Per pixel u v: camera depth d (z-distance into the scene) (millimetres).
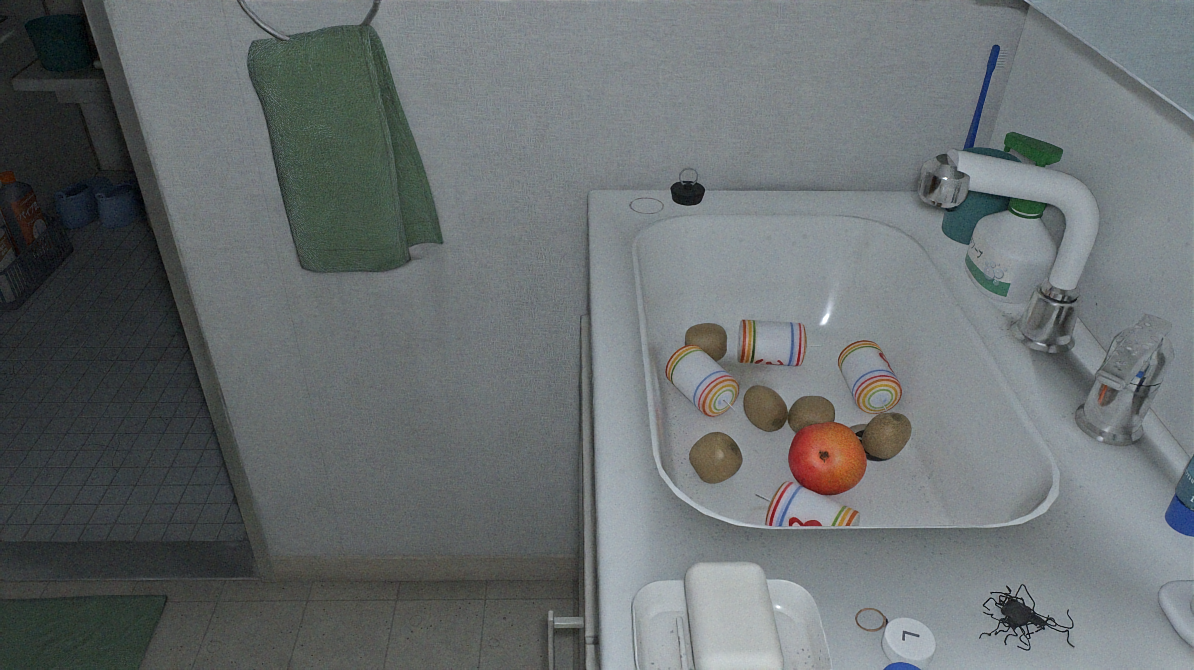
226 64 1050
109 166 2862
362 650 1470
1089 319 873
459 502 1484
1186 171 735
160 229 1166
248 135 1102
